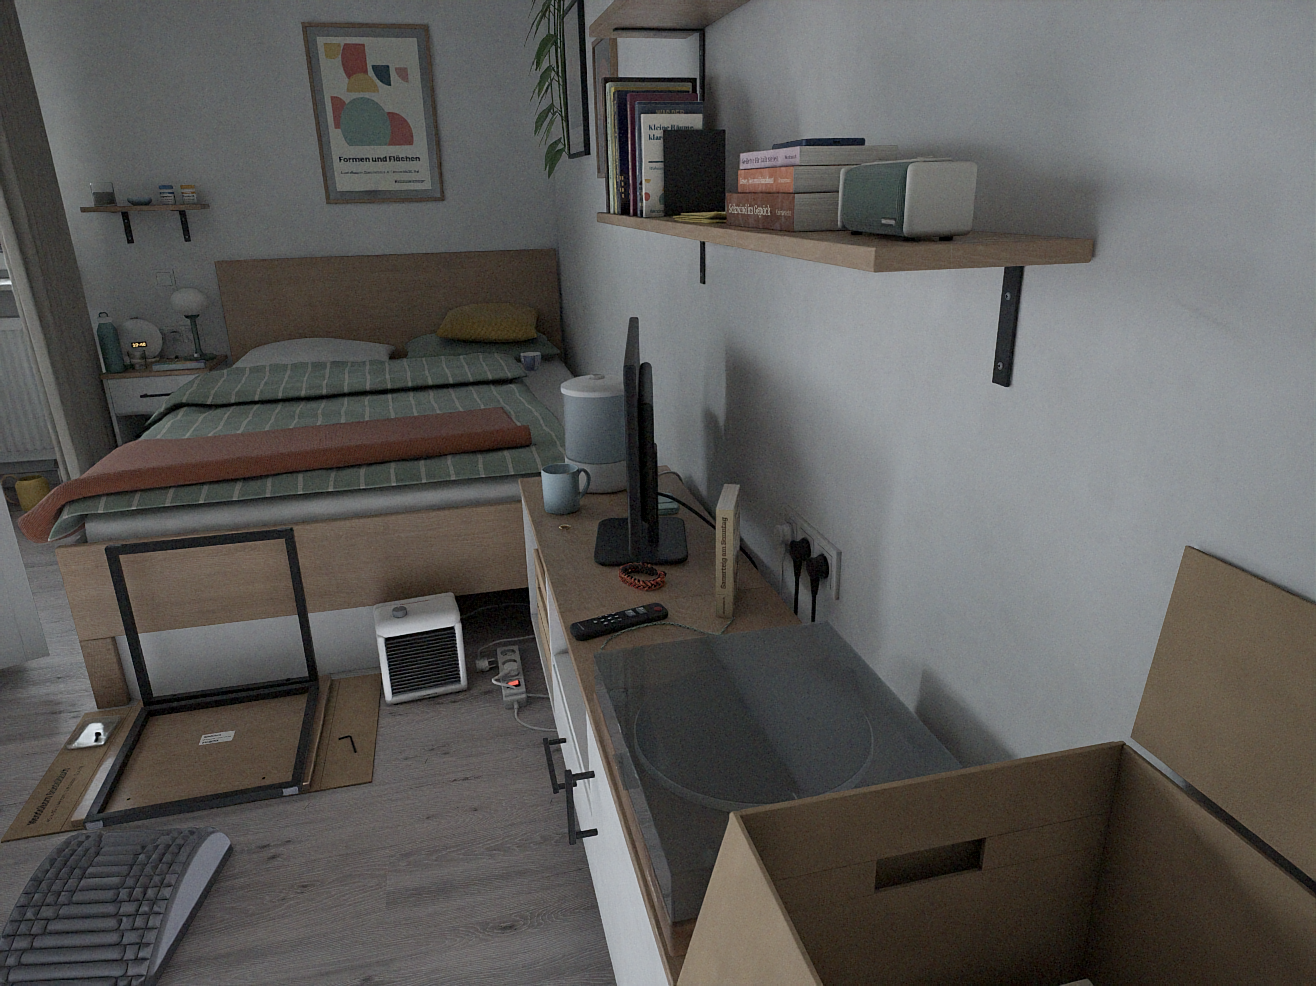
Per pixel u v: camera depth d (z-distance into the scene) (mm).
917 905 740
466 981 1397
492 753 1962
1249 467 631
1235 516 647
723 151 1505
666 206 1512
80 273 3672
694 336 2006
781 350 1493
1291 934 595
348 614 2264
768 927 577
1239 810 634
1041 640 883
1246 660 629
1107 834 764
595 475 2003
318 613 2244
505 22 3749
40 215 3145
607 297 3011
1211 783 657
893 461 1147
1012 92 844
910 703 1166
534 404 2929
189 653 2198
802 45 1293
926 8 972
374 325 3958
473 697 2180
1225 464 651
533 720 2080
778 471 1563
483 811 1779
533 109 3884
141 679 2091
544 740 1616
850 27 1145
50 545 3195
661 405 2389
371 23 3634
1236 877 635
